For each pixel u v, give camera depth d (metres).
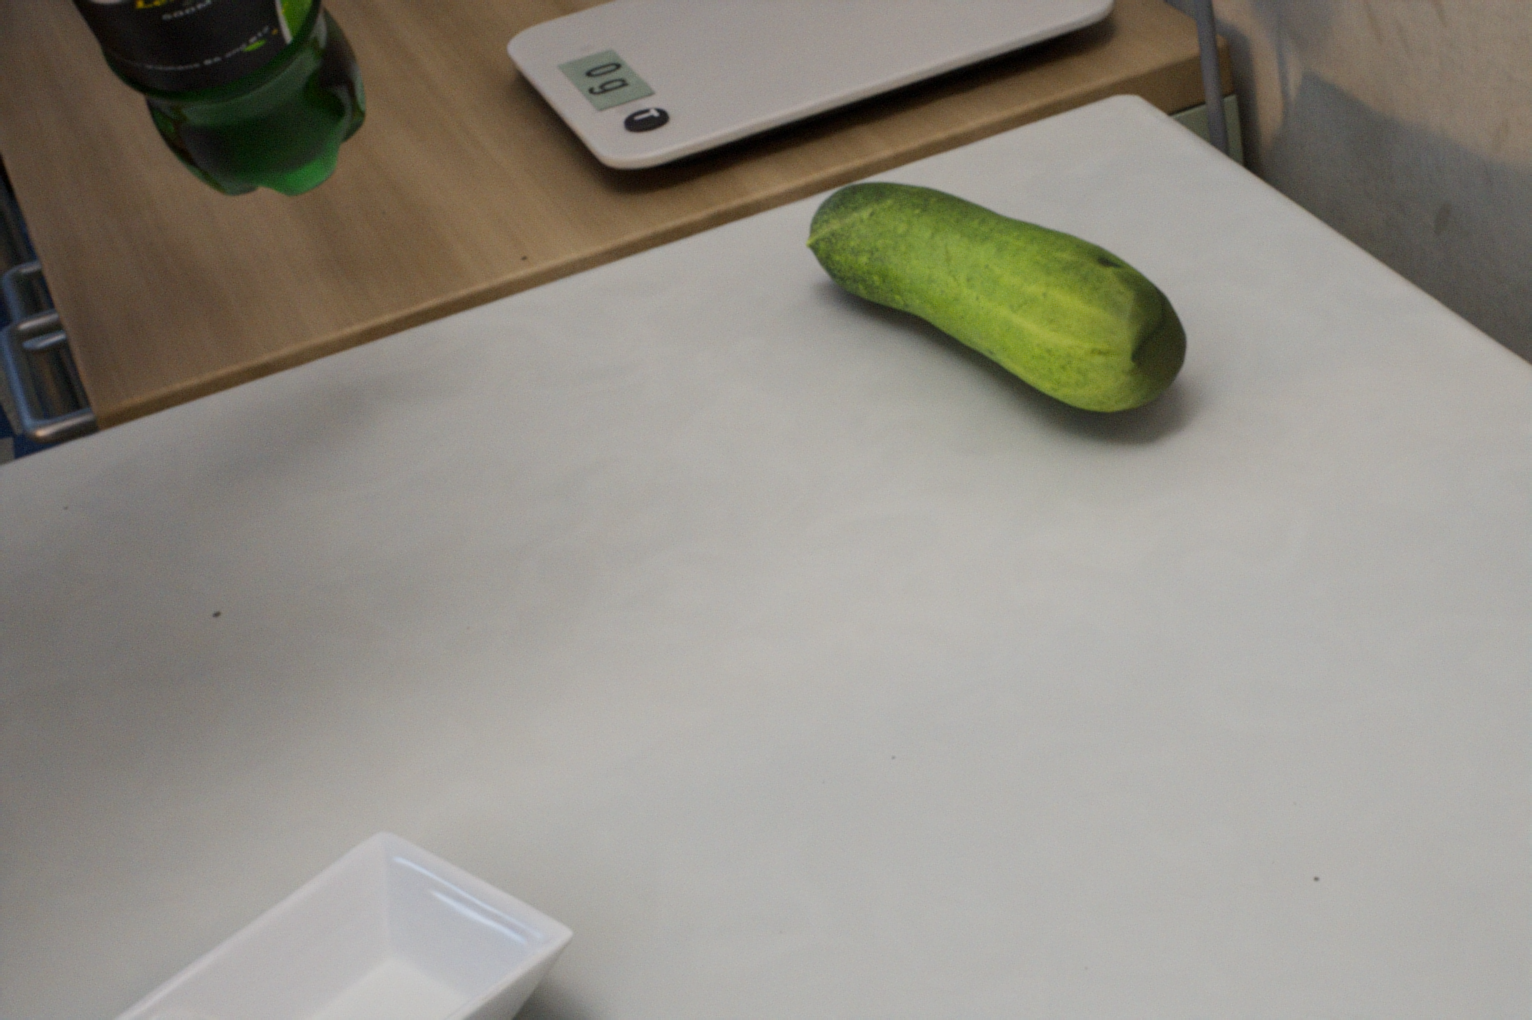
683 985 0.612
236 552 0.807
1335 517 0.727
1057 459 0.775
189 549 0.813
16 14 1.332
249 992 0.608
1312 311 0.823
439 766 0.699
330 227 1.057
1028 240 0.793
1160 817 0.634
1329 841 0.617
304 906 0.619
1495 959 0.577
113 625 0.784
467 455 0.834
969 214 0.824
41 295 2.024
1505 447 0.742
